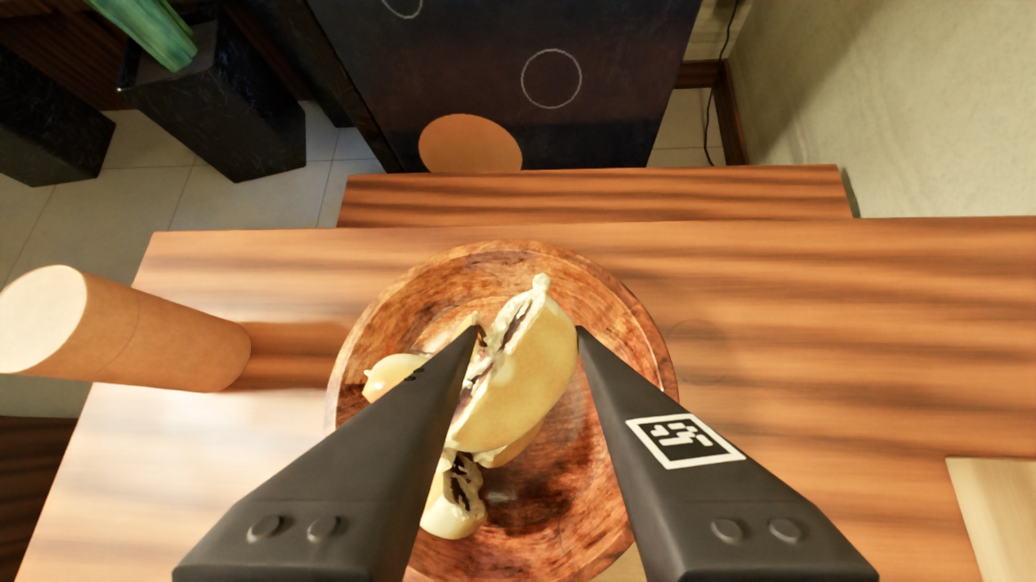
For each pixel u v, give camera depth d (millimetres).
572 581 254
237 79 1141
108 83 1503
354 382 325
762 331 362
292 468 75
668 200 753
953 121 568
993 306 353
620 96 699
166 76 1105
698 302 377
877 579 55
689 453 79
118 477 364
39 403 1205
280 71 1435
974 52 538
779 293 373
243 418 374
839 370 345
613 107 723
